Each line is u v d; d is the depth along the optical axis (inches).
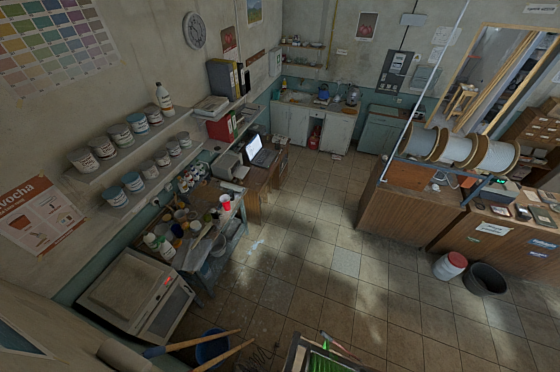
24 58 36.99
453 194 87.50
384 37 122.63
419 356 78.60
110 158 50.36
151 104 63.81
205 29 74.15
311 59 144.51
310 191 136.47
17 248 42.79
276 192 135.64
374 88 142.40
